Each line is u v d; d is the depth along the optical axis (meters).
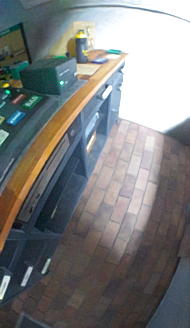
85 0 0.403
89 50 0.796
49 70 0.331
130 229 1.077
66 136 0.449
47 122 0.364
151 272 0.858
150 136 1.552
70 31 0.520
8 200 0.264
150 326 0.488
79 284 0.846
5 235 0.243
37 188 0.380
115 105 1.112
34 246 0.480
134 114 1.561
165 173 1.310
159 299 0.687
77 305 0.726
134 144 1.497
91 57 0.691
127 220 1.118
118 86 0.961
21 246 0.371
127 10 0.433
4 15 0.474
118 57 0.699
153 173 1.315
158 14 0.370
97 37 0.801
